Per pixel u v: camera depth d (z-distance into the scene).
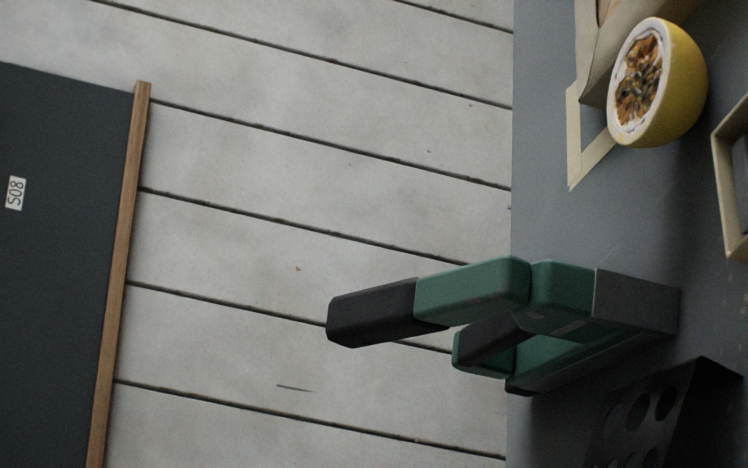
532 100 1.157
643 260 0.954
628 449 0.842
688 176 0.925
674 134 0.908
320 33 2.236
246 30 2.195
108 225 1.988
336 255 2.104
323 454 1.986
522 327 0.916
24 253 1.934
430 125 2.239
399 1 2.313
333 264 2.097
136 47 2.124
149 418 1.925
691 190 0.918
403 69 2.261
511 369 1.017
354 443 2.006
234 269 2.044
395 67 2.257
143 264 2.003
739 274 0.852
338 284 2.088
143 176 2.052
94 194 1.998
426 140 2.226
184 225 2.044
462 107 2.270
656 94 0.896
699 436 0.854
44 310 1.914
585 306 0.884
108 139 2.035
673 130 0.904
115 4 2.142
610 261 0.993
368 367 2.055
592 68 1.028
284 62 2.196
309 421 2.005
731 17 0.916
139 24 2.139
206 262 2.034
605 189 1.020
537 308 0.882
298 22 2.230
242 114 2.140
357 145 2.183
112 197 2.005
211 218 2.062
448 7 2.333
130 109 2.063
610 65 1.007
